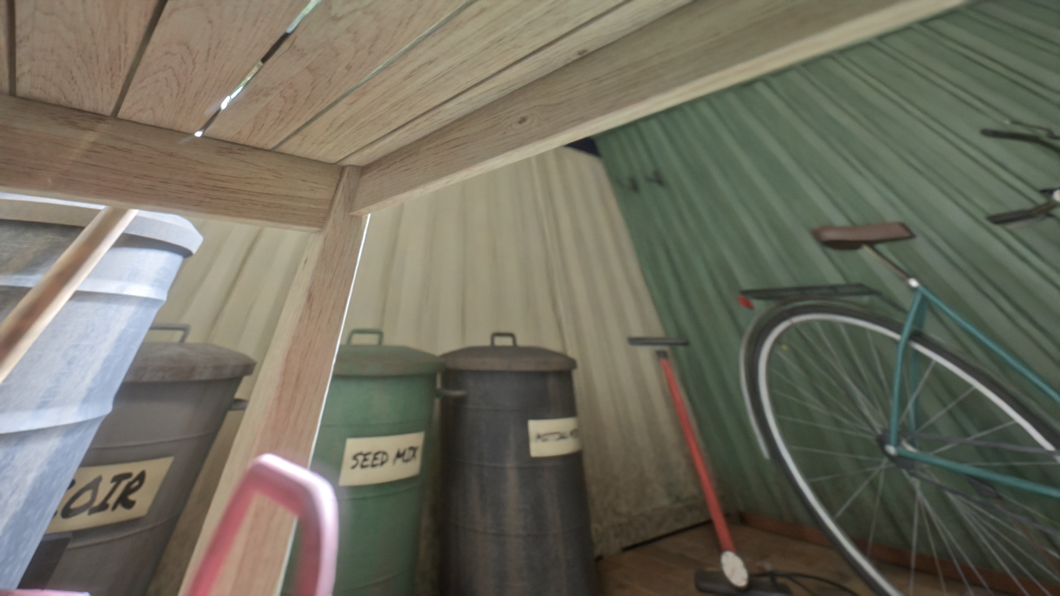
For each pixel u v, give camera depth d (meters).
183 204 0.359
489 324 1.490
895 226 1.175
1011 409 0.850
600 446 1.368
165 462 0.613
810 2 0.188
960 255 1.381
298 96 0.347
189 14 0.261
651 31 0.256
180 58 0.301
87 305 0.416
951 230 1.436
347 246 0.403
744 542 1.242
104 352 0.417
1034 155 1.402
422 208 1.717
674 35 0.239
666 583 1.025
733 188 2.053
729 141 2.216
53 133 0.346
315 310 0.346
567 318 1.684
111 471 0.573
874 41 1.977
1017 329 1.221
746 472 1.441
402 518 0.711
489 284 1.614
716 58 0.208
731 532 1.310
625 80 0.246
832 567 1.108
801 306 1.202
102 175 0.342
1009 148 1.454
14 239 0.415
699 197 2.150
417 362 0.879
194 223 1.213
